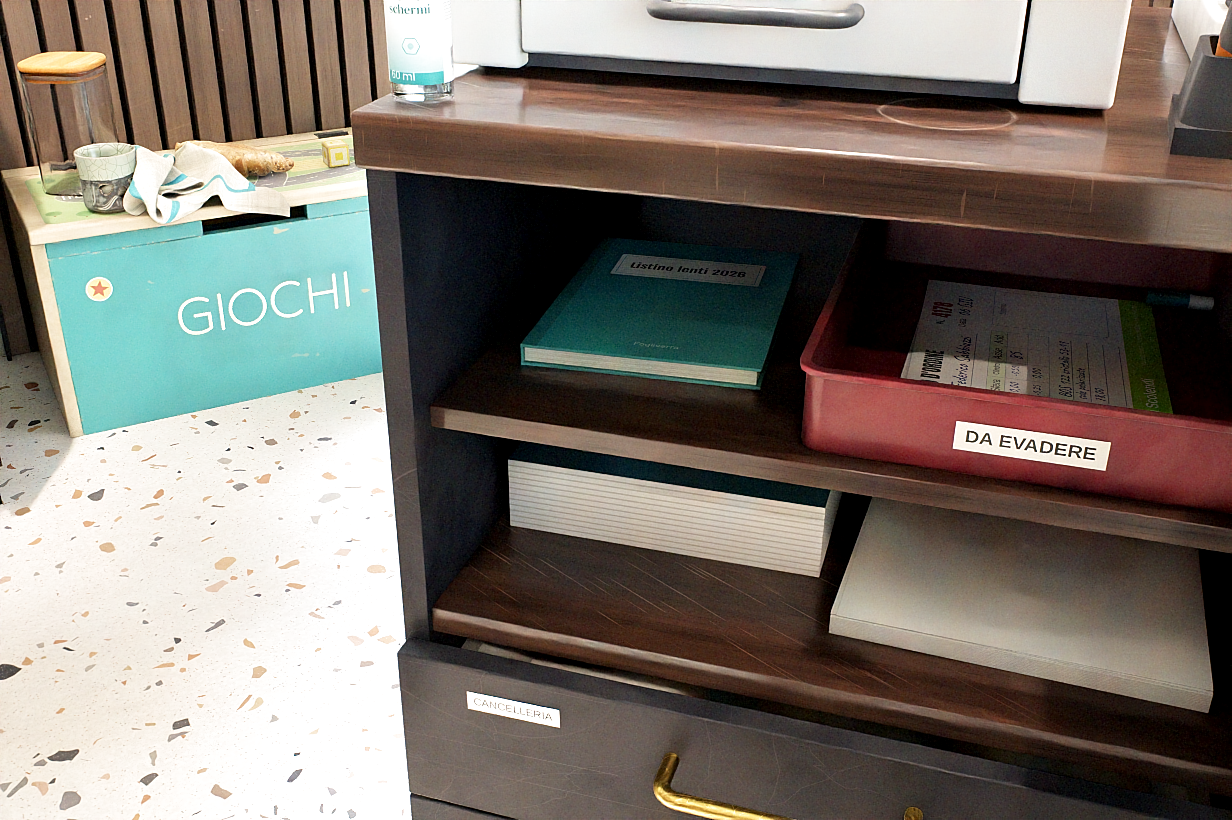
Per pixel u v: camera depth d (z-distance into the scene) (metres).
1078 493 0.649
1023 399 0.635
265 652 1.372
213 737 1.251
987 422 0.650
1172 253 0.883
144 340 1.808
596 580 0.811
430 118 0.626
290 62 2.082
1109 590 0.779
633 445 0.706
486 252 0.789
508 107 0.644
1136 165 0.549
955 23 0.622
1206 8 0.710
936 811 0.701
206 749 1.236
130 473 1.723
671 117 0.626
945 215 0.565
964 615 0.755
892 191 0.568
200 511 1.635
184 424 1.853
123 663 1.355
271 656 1.366
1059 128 0.607
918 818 0.698
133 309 1.783
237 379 1.900
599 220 1.000
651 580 0.811
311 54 2.114
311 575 1.504
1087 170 0.543
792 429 0.712
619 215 1.051
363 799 1.176
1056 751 0.686
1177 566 0.802
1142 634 0.739
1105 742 0.675
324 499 1.662
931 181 0.561
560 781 0.782
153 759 1.223
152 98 2.000
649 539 0.840
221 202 1.789
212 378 1.880
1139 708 0.700
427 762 0.812
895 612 0.758
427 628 0.787
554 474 0.841
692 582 0.809
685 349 0.777
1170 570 0.798
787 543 0.810
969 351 0.794
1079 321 0.837
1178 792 0.725
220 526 1.602
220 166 1.817
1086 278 0.909
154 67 2.003
